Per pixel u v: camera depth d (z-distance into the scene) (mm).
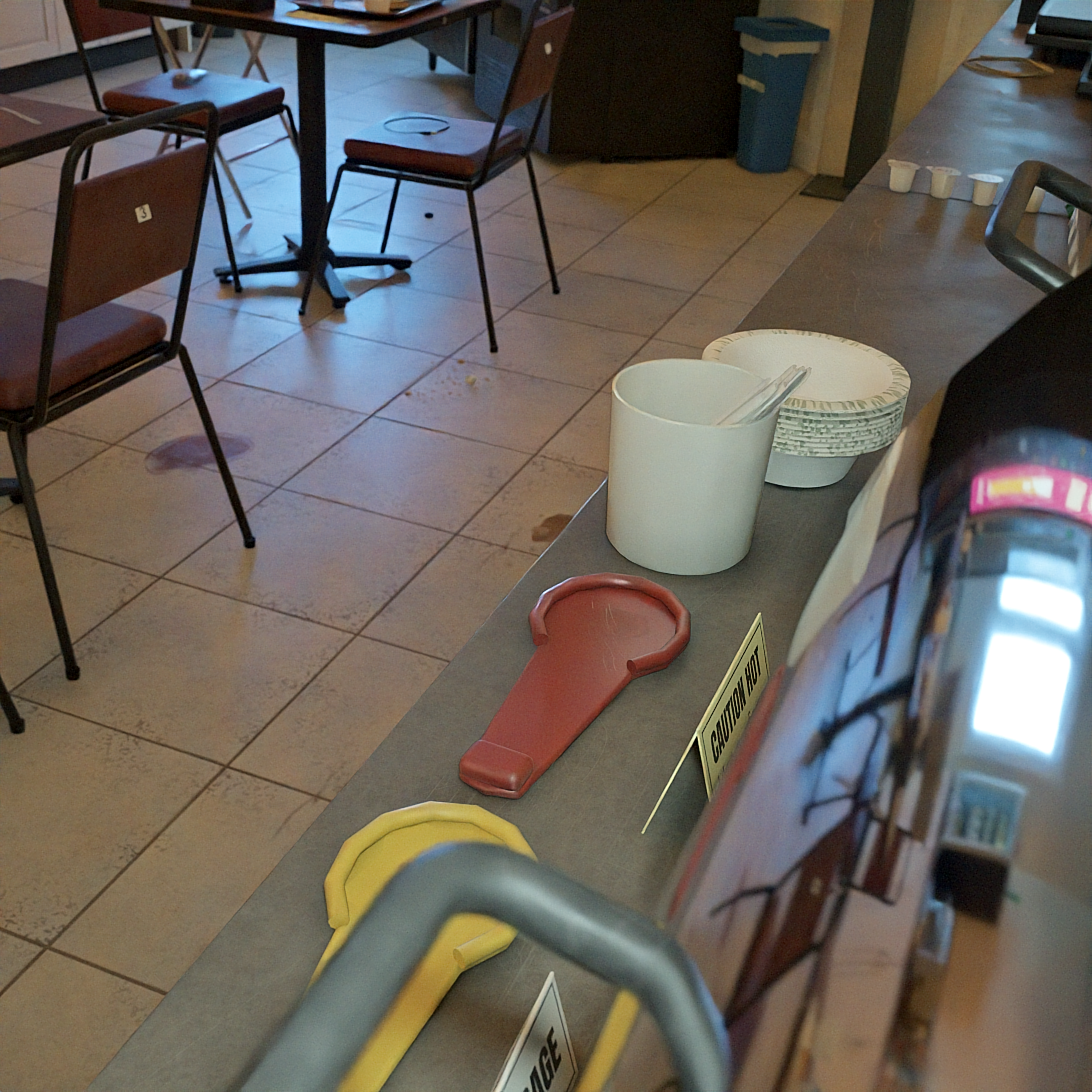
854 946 162
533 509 2866
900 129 5096
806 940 173
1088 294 339
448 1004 573
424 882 216
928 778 184
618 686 764
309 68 3669
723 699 664
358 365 3450
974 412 327
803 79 5101
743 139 5246
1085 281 352
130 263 2165
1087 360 293
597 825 673
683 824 678
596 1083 204
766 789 237
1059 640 192
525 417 3250
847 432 943
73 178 1935
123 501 2787
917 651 225
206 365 3391
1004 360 346
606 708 755
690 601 855
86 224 2015
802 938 174
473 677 772
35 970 1748
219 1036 553
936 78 4975
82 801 2020
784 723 262
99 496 2799
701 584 873
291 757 2134
